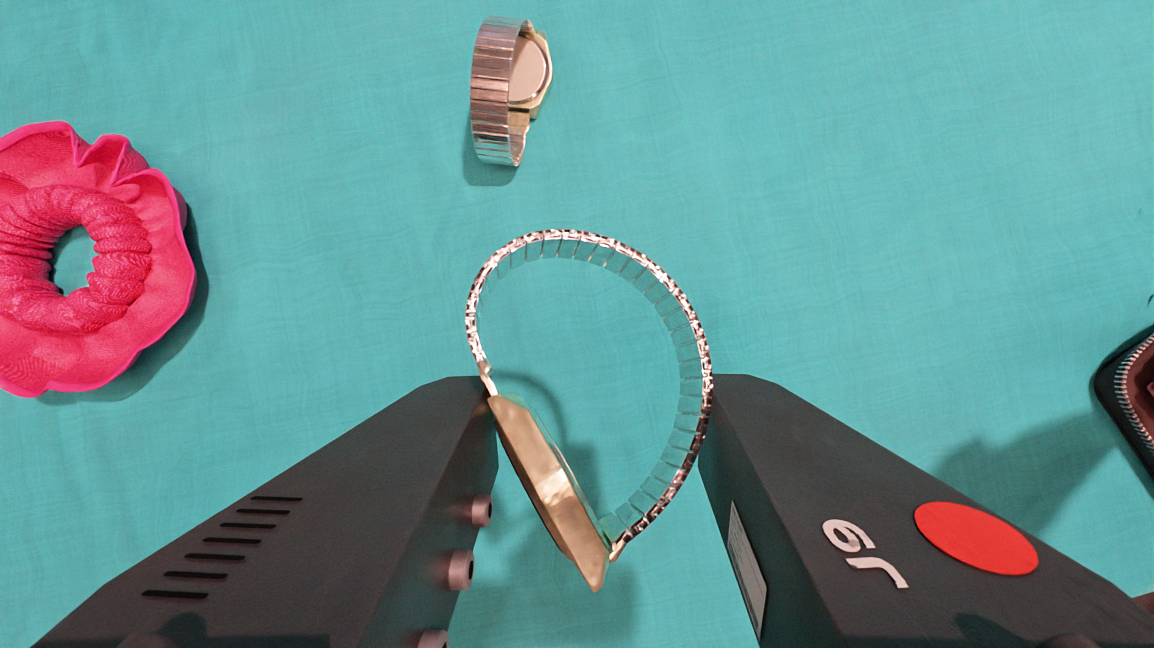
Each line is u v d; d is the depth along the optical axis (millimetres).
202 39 244
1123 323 223
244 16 245
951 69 237
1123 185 231
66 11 247
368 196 237
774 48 239
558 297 231
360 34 243
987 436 224
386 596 54
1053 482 222
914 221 232
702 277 229
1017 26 238
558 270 232
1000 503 222
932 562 57
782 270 231
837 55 238
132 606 53
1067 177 232
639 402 228
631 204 235
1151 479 222
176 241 224
